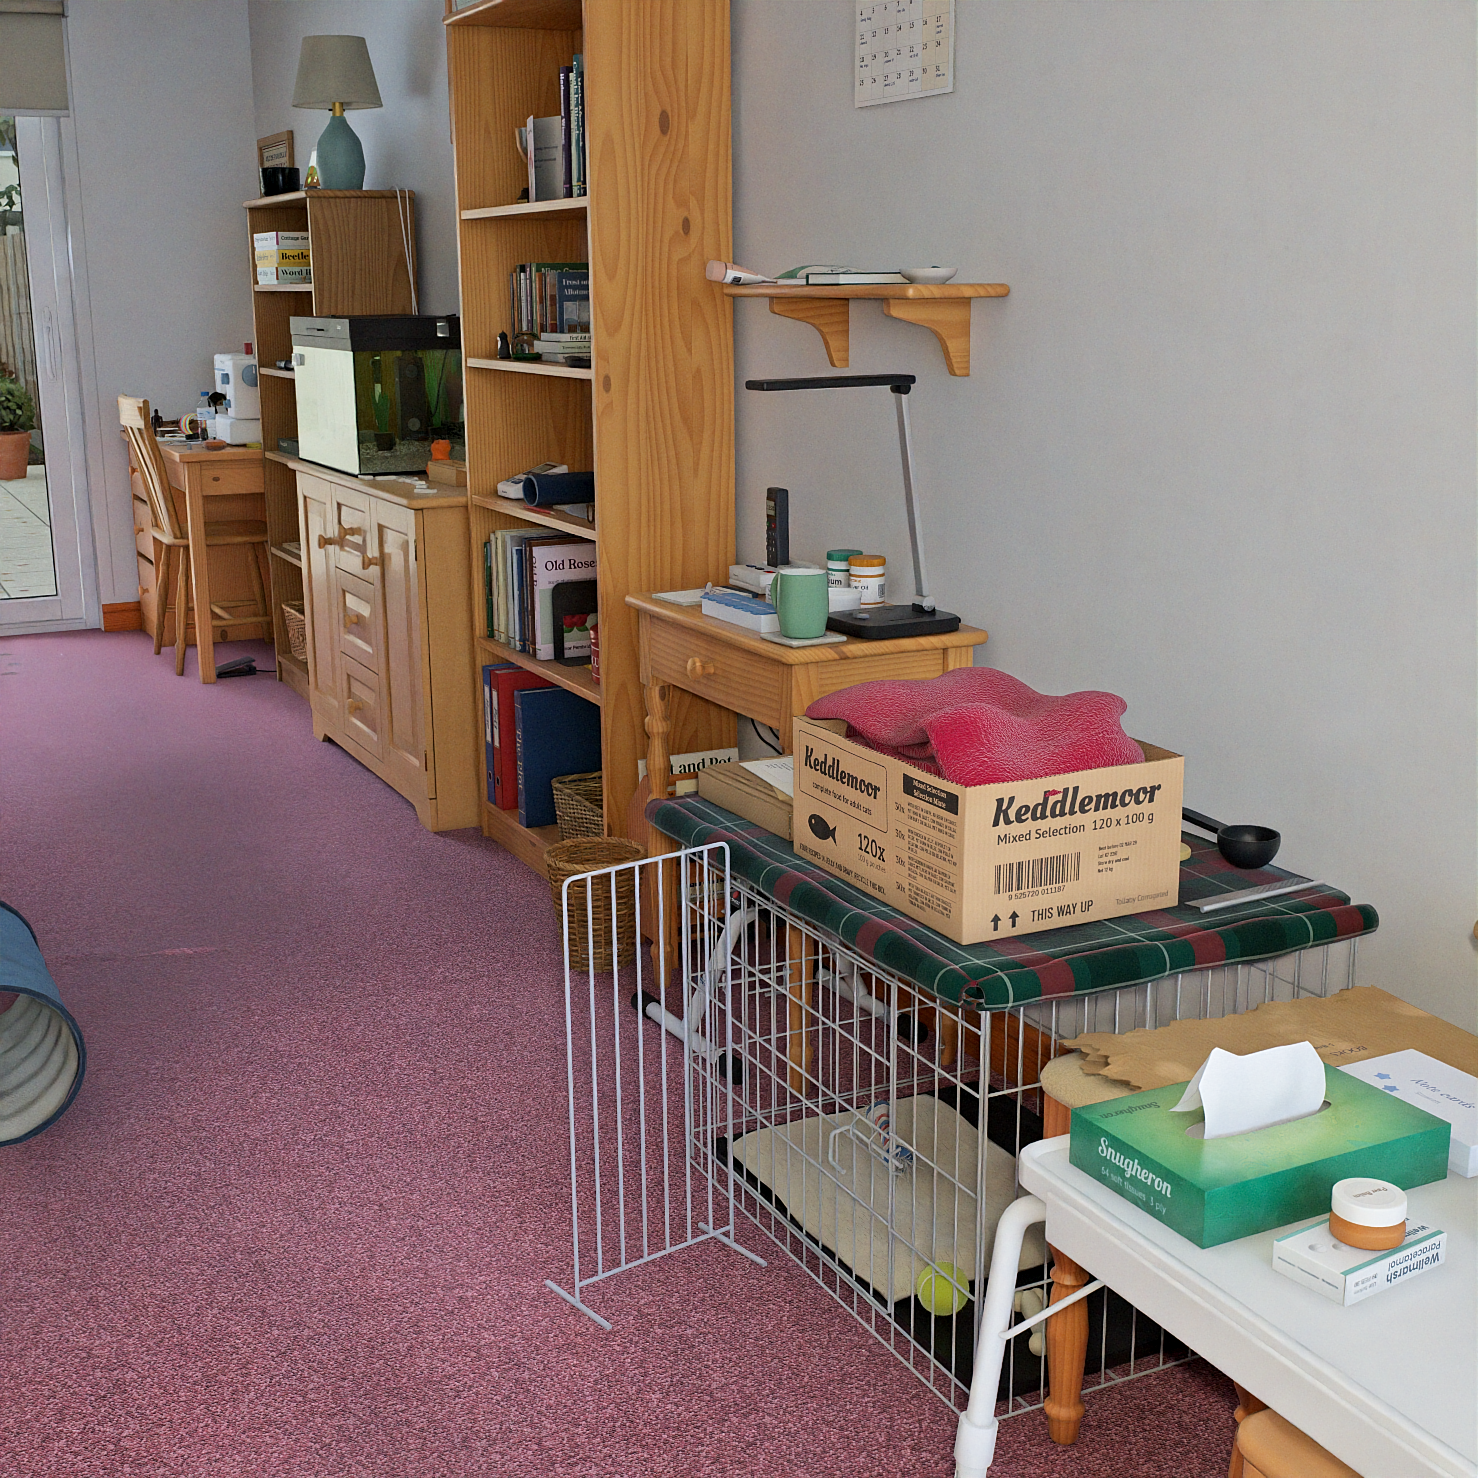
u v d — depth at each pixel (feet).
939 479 10.119
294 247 18.556
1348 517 7.477
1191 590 8.376
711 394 11.946
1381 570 7.351
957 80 9.558
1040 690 9.497
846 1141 9.102
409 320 15.526
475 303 13.709
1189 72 8.015
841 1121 9.278
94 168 22.292
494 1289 8.024
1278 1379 3.989
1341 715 7.632
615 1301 7.920
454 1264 8.232
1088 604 9.062
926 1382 7.298
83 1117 9.724
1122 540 8.775
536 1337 7.655
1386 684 7.394
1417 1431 3.660
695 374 11.871
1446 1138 4.694
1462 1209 4.569
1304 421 7.636
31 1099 9.797
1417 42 6.903
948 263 9.814
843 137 10.618
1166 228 8.258
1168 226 8.245
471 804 14.800
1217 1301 4.157
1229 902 7.148
